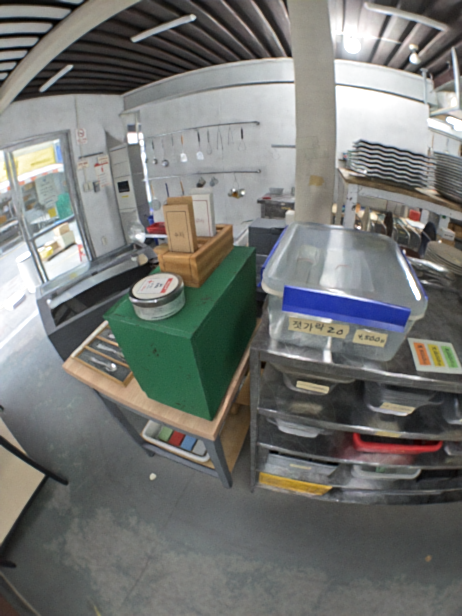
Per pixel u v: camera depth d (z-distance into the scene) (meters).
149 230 3.067
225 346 0.535
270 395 0.492
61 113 1.830
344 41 1.101
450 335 0.352
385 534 0.732
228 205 2.812
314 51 0.494
